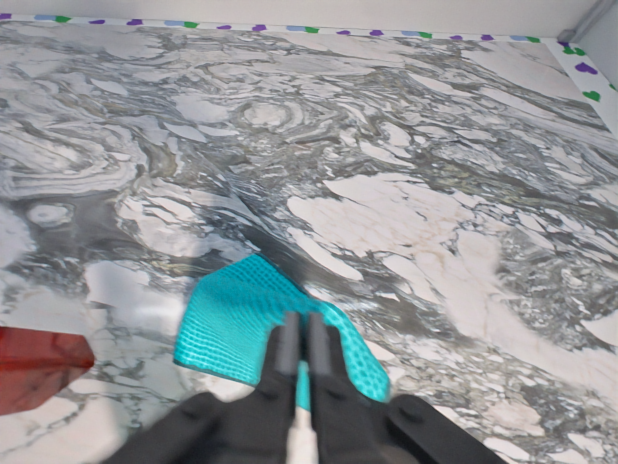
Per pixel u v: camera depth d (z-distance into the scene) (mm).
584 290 318
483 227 350
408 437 62
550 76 511
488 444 245
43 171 351
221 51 488
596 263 336
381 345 278
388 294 303
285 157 384
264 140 397
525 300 309
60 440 229
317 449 74
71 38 481
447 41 546
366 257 322
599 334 296
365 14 530
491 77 499
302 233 331
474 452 58
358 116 431
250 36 515
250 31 522
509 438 248
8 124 383
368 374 139
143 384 251
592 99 490
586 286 321
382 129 421
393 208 355
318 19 535
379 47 523
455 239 340
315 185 365
